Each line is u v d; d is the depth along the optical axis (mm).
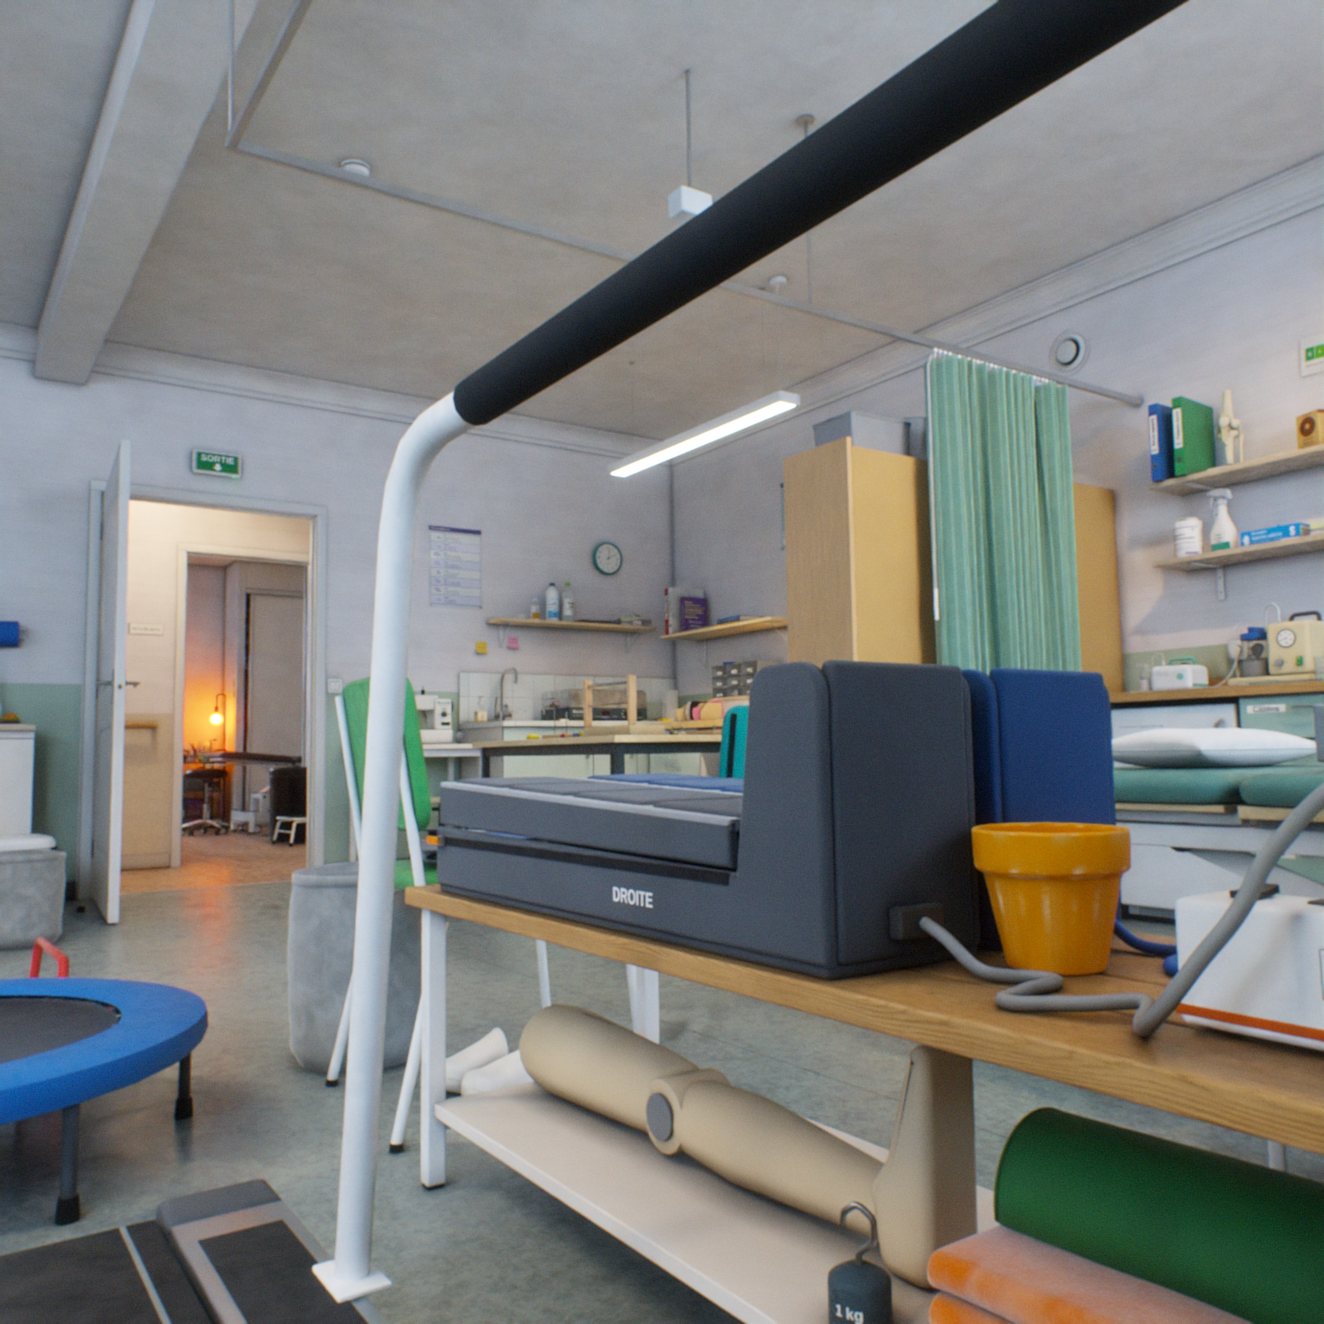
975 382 4211
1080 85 3671
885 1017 908
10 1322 1002
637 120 3821
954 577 4043
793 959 1024
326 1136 1974
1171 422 4533
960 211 4503
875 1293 1015
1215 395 4558
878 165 509
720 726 6161
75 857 5559
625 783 1722
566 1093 1661
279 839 9302
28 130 3836
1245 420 4452
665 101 3714
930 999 912
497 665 6952
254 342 5775
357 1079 1030
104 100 3664
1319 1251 820
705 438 5547
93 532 5711
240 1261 1095
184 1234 1164
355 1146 1032
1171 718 4165
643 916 1231
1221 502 4389
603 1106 1577
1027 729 1163
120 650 4752
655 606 7668
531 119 3805
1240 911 710
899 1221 1120
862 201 4406
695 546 7565
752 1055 2451
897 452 4251
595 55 3466
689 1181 1394
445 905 1654
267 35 3352
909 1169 1111
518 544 7105
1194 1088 691
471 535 6922
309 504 6365
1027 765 1158
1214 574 4533
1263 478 4384
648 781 1729
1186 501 4644
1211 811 2114
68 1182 1629
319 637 6323
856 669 1031
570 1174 1425
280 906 5140
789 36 3392
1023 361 5357
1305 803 729
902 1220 1117
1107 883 995
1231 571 4476
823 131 525
